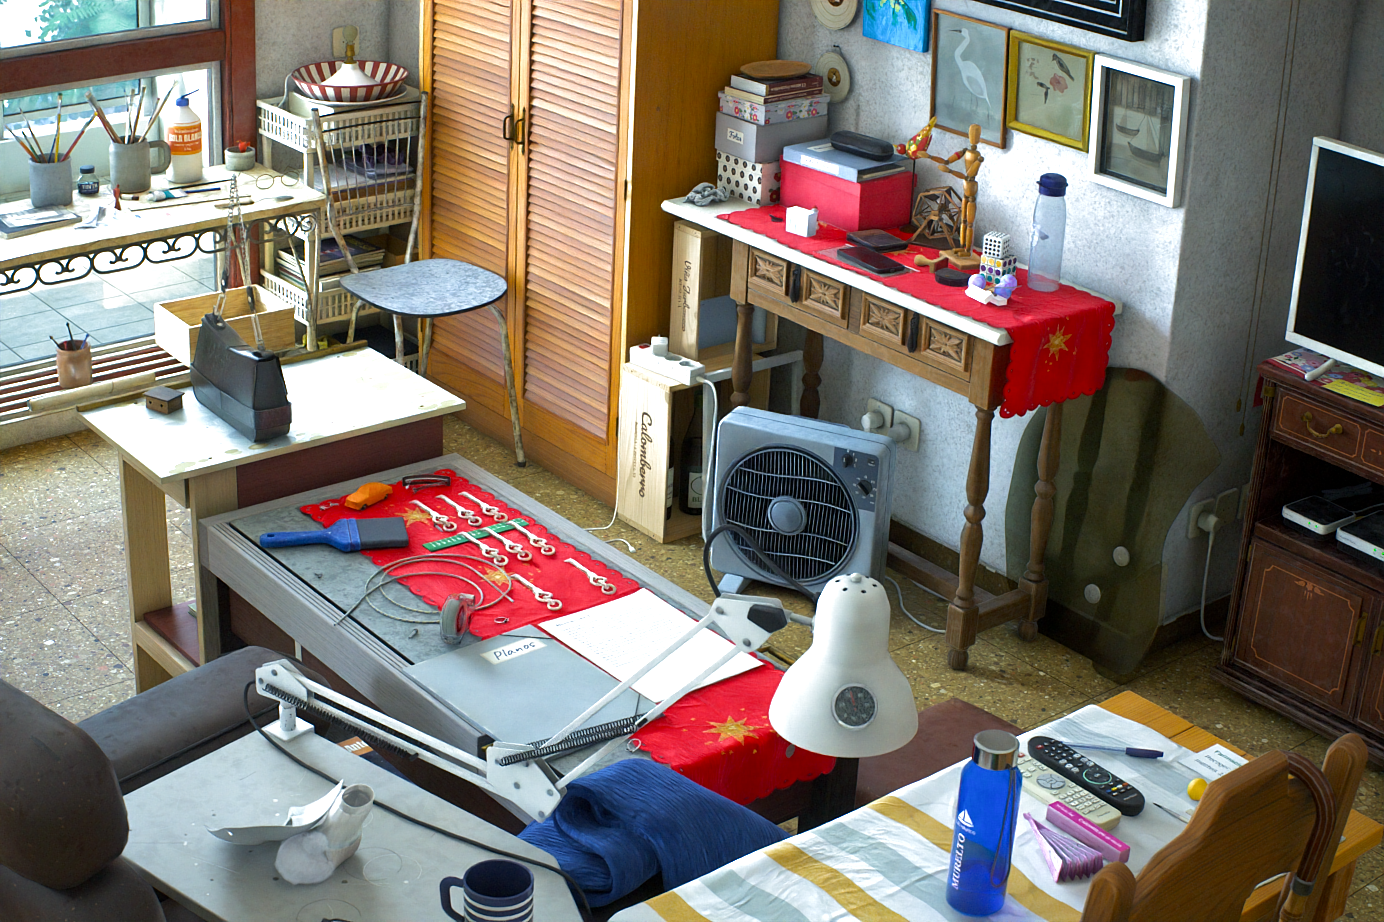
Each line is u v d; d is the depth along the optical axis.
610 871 2.531
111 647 4.379
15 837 2.010
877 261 4.380
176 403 3.799
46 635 4.412
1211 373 4.333
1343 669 4.075
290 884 2.445
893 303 4.328
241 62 5.367
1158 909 2.173
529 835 2.640
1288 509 4.158
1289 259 4.385
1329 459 4.012
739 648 2.364
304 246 5.627
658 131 4.774
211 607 3.628
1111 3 4.081
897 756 3.357
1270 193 4.257
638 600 3.370
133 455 3.609
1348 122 4.333
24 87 5.010
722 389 5.140
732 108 4.745
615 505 5.116
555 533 3.599
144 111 7.751
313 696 2.734
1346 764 2.336
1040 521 4.452
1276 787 2.232
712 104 4.849
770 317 5.037
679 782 2.673
